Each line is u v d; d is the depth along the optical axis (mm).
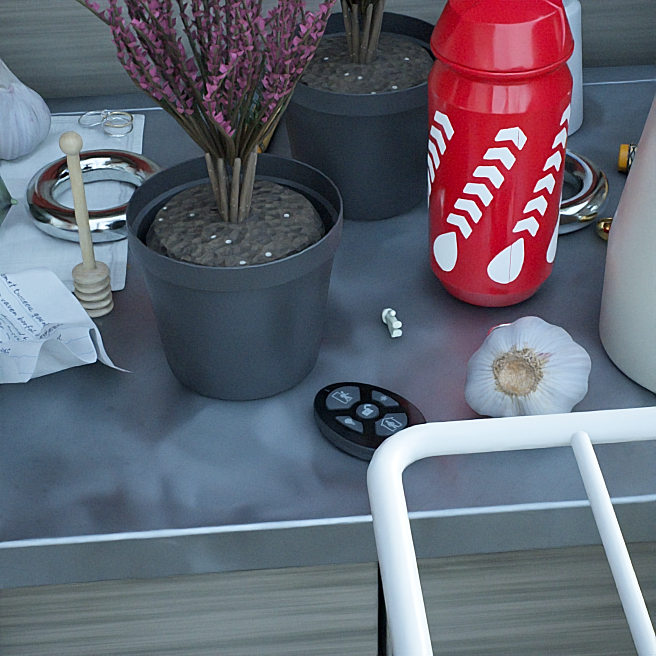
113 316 848
